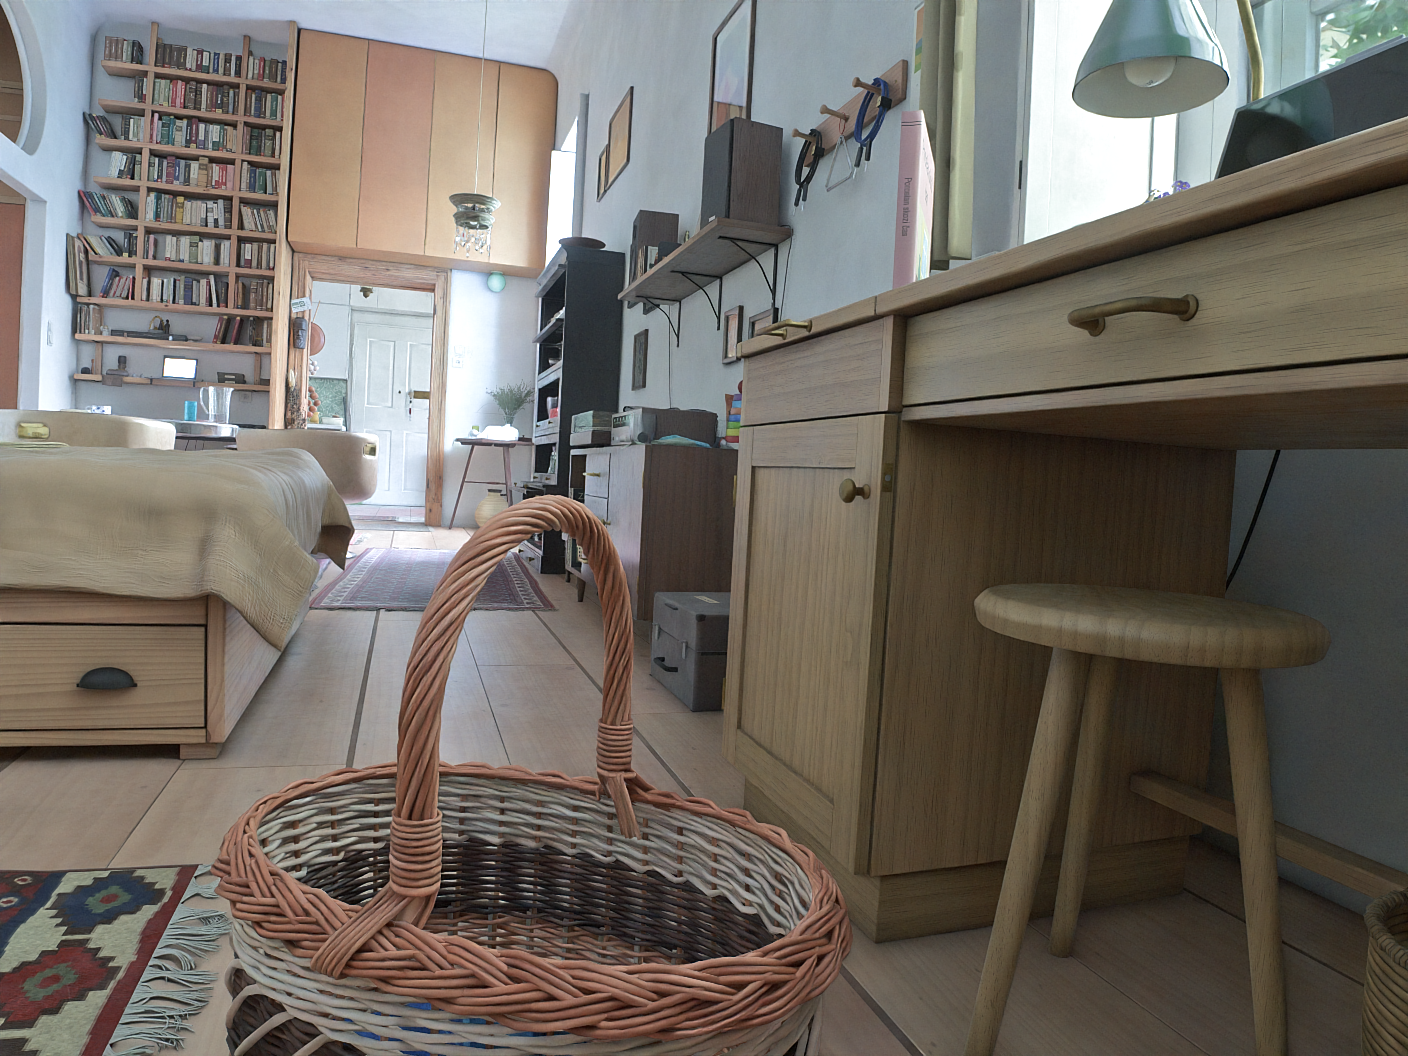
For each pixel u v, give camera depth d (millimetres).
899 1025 869
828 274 2335
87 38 6293
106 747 1529
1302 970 986
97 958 876
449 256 6972
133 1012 797
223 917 987
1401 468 1109
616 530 2732
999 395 816
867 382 1017
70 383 6465
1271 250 548
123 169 6437
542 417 5384
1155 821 1144
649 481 2452
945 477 1002
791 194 2582
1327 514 1206
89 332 6448
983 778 1048
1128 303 612
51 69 5706
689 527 2495
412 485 10579
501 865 731
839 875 1117
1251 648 684
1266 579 1296
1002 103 1647
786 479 1237
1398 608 1107
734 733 1374
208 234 6715
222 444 6957
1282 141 860
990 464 1021
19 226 5893
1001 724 1051
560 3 6054
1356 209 494
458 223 5686
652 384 3988
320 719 1795
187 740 1493
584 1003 421
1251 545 1322
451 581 481
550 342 5327
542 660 2487
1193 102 986
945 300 881
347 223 6710
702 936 666
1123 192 1536
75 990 817
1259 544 1309
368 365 10330
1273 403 599
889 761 1003
